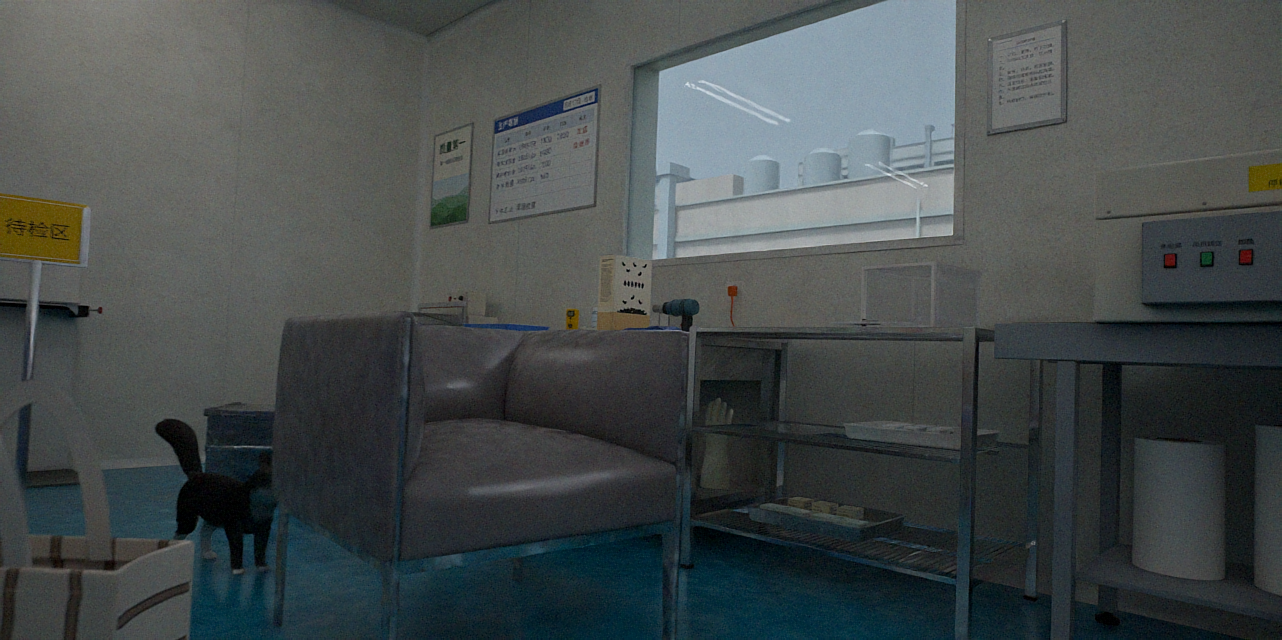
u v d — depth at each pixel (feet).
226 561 7.301
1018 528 7.607
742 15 10.457
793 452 9.513
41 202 6.607
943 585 7.460
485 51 14.921
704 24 10.938
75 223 6.786
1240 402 6.411
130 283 12.419
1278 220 4.486
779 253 9.801
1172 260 4.835
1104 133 7.250
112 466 12.199
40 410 11.495
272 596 6.350
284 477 5.467
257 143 13.873
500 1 14.493
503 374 6.540
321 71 14.732
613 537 5.163
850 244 9.094
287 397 5.503
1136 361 5.199
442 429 5.157
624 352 5.727
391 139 15.826
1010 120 7.857
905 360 8.552
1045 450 7.473
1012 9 7.915
